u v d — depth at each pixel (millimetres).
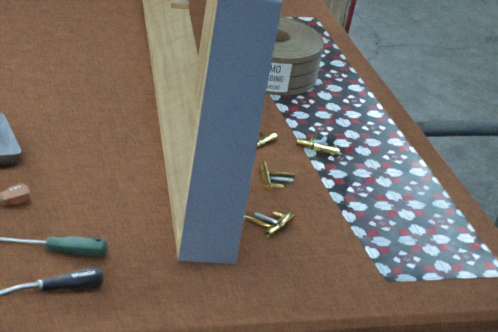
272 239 2596
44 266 2422
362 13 5767
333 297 2468
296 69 3064
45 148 2754
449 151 4871
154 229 2567
